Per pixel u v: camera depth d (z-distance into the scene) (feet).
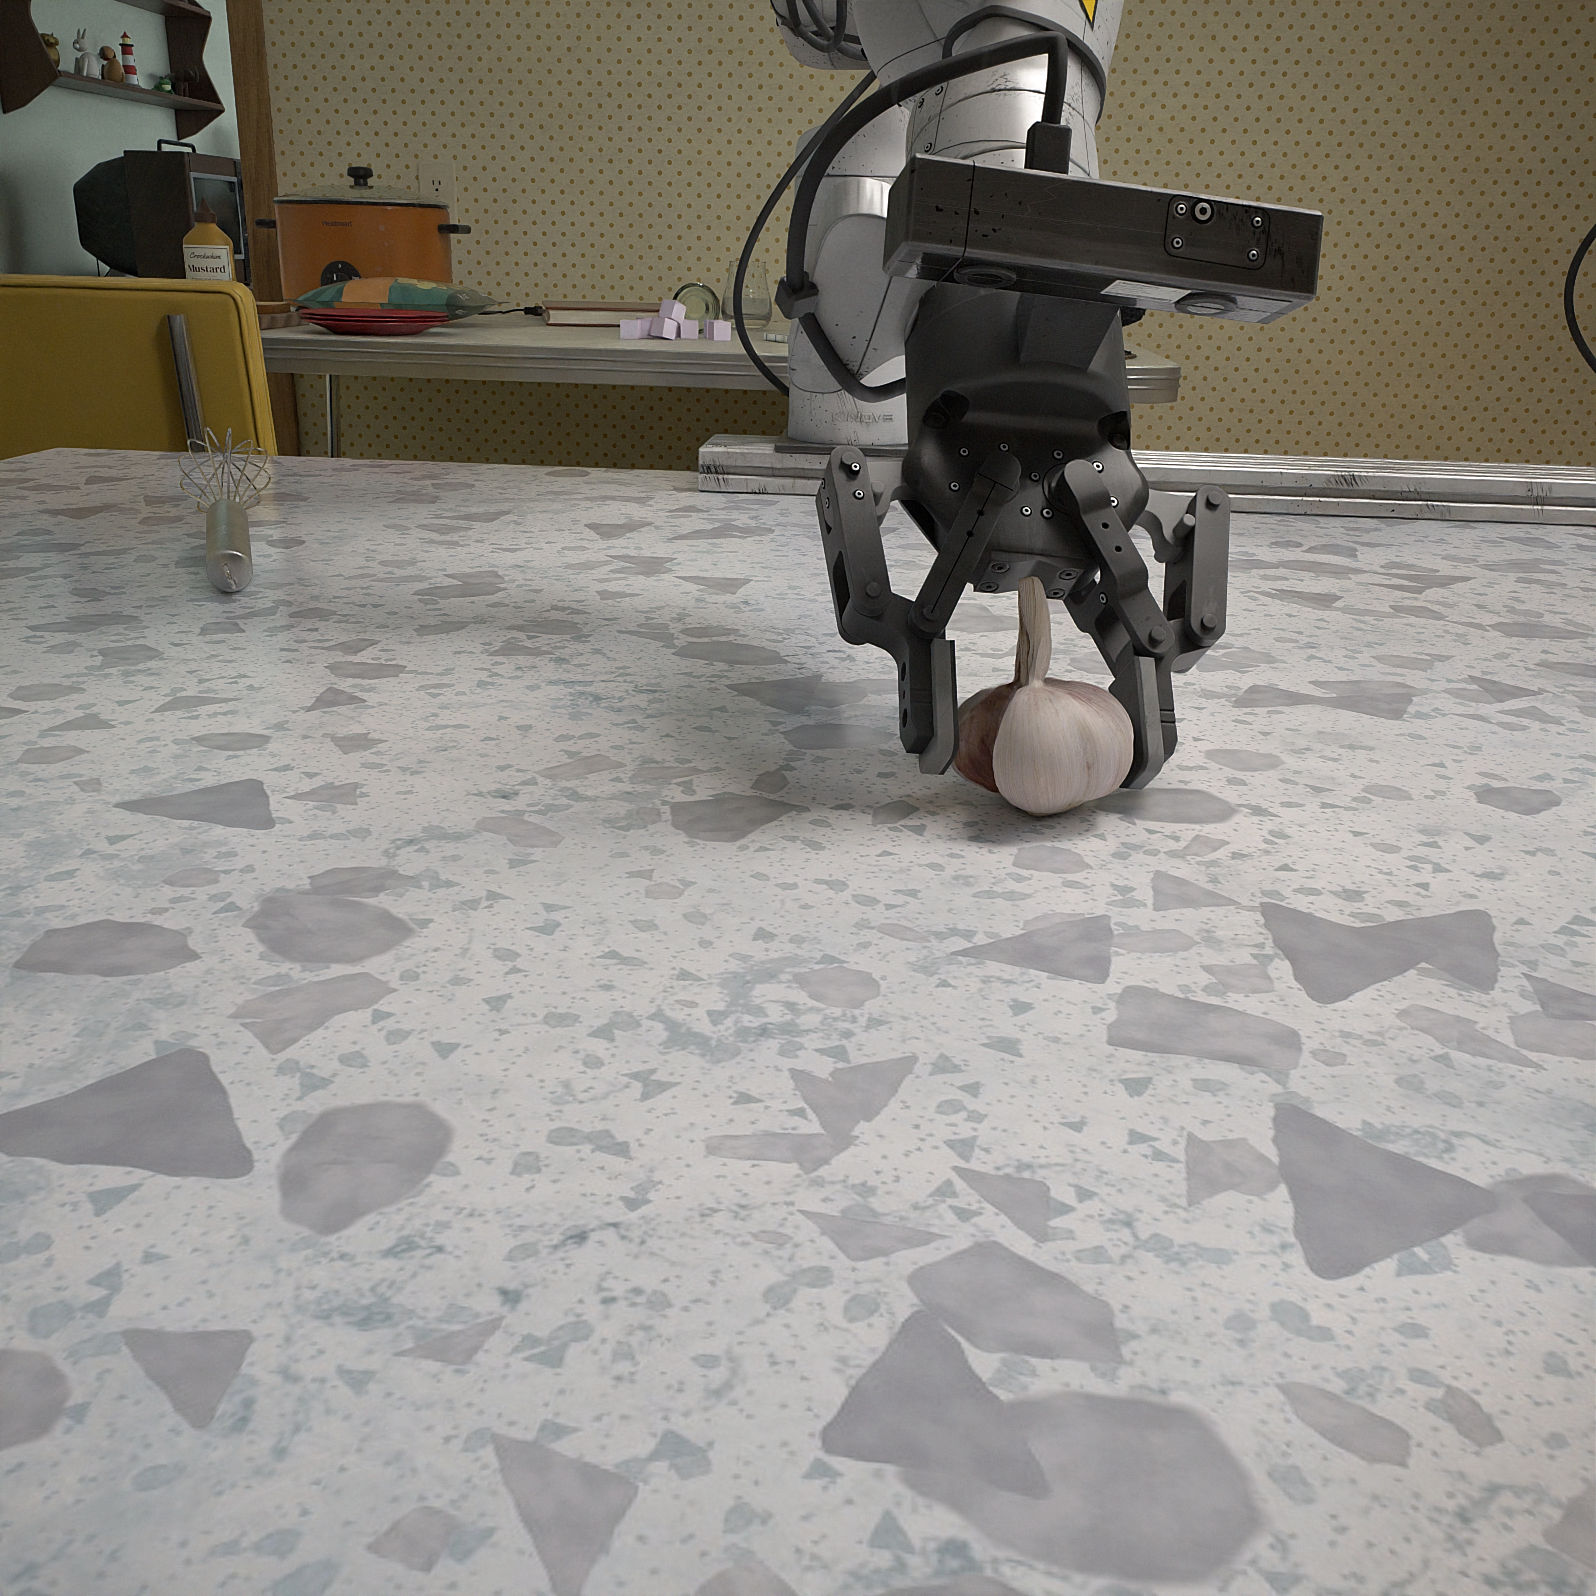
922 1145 0.927
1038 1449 0.692
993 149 1.659
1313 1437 0.704
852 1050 1.035
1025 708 1.409
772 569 2.602
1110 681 1.966
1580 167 8.293
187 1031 1.035
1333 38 8.190
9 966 1.119
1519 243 8.454
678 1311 0.776
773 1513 0.653
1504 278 8.524
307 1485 0.661
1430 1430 0.710
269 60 8.747
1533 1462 0.693
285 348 6.282
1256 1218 0.865
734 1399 0.717
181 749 1.603
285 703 1.772
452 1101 0.960
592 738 1.678
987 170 1.352
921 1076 1.005
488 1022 1.058
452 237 8.994
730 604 2.335
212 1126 0.925
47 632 2.056
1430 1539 0.649
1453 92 8.225
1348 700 1.911
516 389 9.271
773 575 2.554
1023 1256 0.826
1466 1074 1.027
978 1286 0.801
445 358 6.241
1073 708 1.415
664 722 1.742
